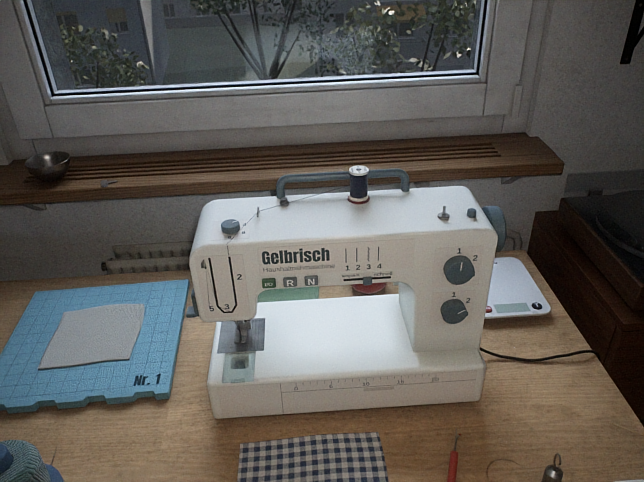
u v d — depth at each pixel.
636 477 0.724
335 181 1.159
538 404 0.831
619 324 1.018
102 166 1.245
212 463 0.764
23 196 1.137
